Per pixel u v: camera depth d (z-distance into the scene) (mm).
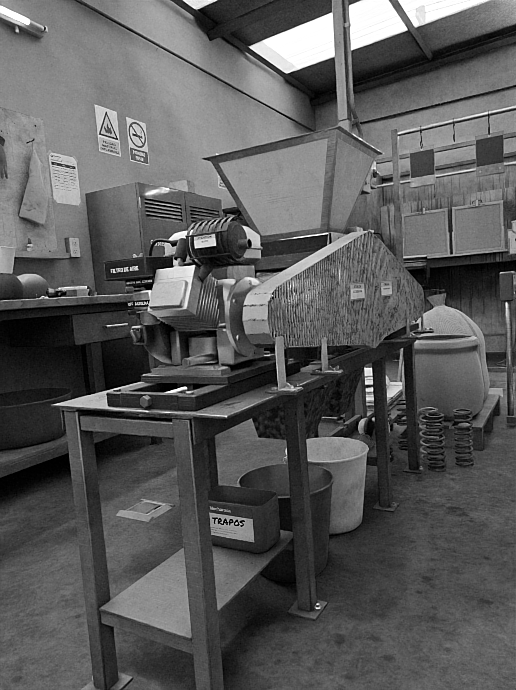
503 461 2396
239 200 1671
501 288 2790
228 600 1117
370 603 1401
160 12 4105
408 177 6132
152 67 4017
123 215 3276
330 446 2012
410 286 1936
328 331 1273
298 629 1315
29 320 2728
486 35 5478
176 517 2041
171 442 3120
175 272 1049
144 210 3235
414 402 2309
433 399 2650
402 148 6137
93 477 1117
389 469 1974
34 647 1324
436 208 5825
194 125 4460
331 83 6255
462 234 5705
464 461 2426
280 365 1055
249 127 5234
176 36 4269
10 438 2442
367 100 6267
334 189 1545
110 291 3411
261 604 1431
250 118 5253
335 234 1618
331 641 1262
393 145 3739
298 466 1333
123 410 1014
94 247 3432
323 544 1550
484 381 3003
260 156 1564
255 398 1026
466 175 5826
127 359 3412
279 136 5779
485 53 5604
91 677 1202
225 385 1032
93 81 3514
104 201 3339
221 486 1458
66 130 3319
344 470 1752
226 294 1084
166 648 1281
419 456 2546
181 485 964
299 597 1381
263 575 1577
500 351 5886
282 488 1740
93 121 3509
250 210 1672
